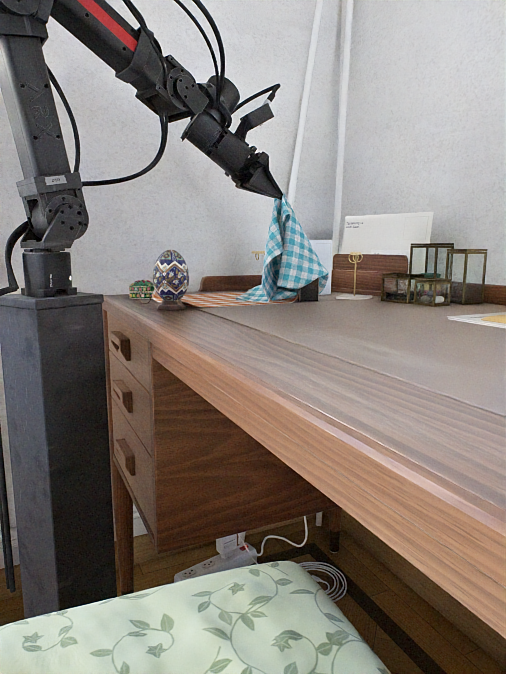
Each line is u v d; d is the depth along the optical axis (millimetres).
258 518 819
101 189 1188
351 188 1397
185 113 800
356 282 1080
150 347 698
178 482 748
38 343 636
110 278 1230
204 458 760
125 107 1182
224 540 1310
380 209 1295
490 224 1001
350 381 385
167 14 1188
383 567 1350
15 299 651
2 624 1145
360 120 1341
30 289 666
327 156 1432
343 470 279
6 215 1112
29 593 749
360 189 1362
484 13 978
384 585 1279
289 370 418
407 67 1173
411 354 471
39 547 711
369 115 1306
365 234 1130
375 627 1138
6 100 636
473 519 199
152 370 703
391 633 1120
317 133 1407
